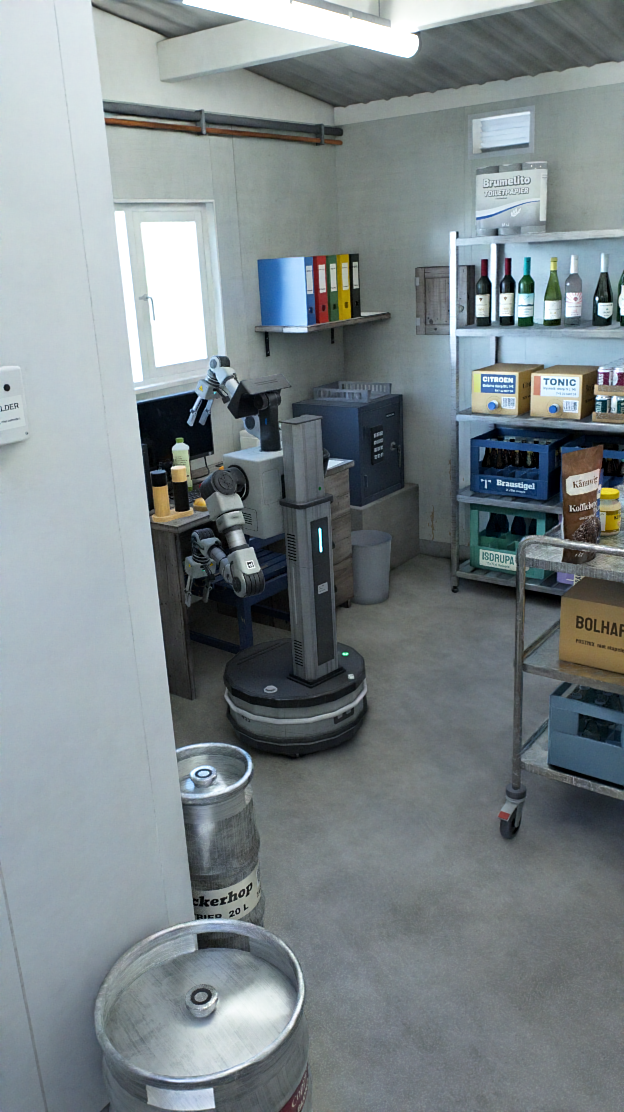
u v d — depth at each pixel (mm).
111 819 1830
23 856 1662
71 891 1771
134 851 1899
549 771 2654
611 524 2675
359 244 4934
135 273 3933
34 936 1712
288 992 1824
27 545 1567
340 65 4162
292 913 2479
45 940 1736
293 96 4523
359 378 5181
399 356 4985
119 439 1699
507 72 4149
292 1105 1720
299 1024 1726
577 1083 1936
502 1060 2000
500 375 4243
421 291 4705
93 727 1754
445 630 4222
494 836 2750
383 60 4030
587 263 4247
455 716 3455
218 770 2233
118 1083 1660
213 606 4596
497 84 4257
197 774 2141
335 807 2937
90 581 1693
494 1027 2085
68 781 1723
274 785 3077
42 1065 1778
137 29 3696
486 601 4531
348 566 4452
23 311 1492
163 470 3485
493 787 2995
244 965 1891
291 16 2747
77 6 1489
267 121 4320
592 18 3504
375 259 4902
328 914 2468
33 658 1614
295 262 4336
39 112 1462
